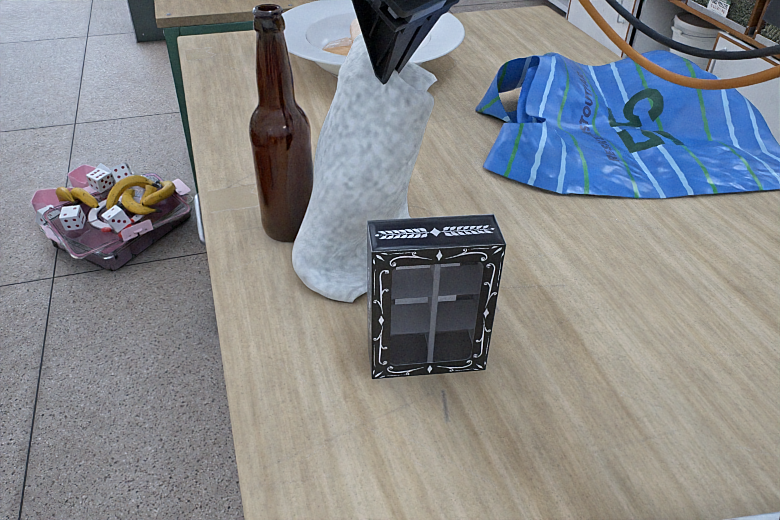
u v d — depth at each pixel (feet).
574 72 3.035
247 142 2.805
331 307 2.022
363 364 1.844
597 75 3.248
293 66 3.439
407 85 1.867
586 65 3.284
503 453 1.628
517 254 2.248
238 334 1.923
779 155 2.791
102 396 5.238
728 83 1.283
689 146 2.772
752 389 1.806
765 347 1.932
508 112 3.070
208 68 3.394
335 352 1.877
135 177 6.790
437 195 2.521
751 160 2.684
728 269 2.211
